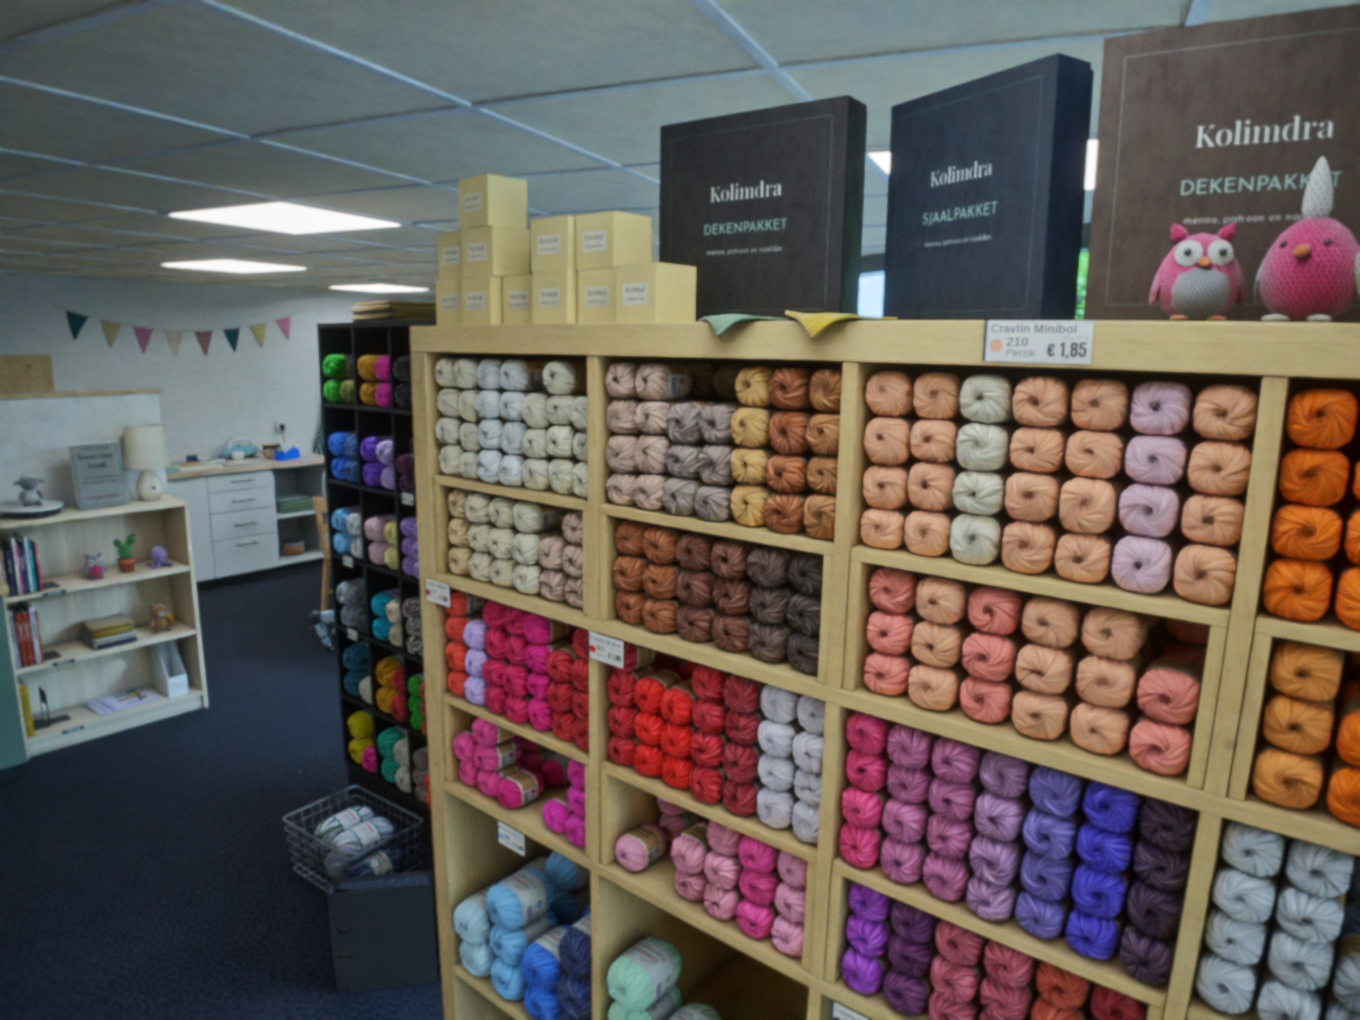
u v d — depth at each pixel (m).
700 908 1.075
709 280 1.081
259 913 2.672
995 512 0.775
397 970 2.373
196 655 4.170
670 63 1.402
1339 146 0.655
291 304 7.004
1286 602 0.626
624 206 2.857
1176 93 0.715
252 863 2.936
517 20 1.218
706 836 1.083
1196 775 0.680
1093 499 0.706
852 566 0.858
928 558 0.817
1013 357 0.723
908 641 0.850
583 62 1.402
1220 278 0.642
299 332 7.089
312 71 1.445
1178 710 0.689
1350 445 0.738
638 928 1.257
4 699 3.312
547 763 1.370
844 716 0.899
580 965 1.221
